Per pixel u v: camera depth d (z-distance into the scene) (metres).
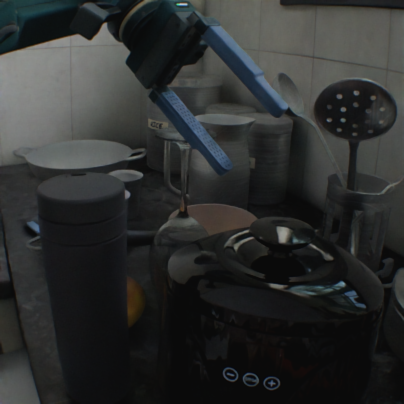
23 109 1.118
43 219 0.343
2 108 1.091
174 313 0.392
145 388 0.441
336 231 0.823
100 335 0.376
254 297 0.354
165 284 0.411
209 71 1.273
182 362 0.395
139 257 0.709
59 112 1.166
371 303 0.355
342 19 0.777
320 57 0.852
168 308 0.405
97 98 1.200
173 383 0.409
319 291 0.356
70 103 1.171
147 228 0.811
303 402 0.358
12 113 1.108
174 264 0.411
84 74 1.161
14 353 0.592
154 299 0.599
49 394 0.419
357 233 0.676
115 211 0.351
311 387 0.354
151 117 1.102
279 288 0.358
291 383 0.352
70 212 0.331
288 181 1.009
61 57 1.118
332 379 0.354
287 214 0.894
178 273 0.396
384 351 0.496
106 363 0.390
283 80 0.682
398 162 0.715
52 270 0.356
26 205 0.891
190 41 0.418
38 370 0.451
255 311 0.347
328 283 0.365
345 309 0.345
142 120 1.280
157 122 1.087
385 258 0.723
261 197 0.927
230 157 0.761
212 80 1.056
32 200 0.918
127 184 0.813
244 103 1.131
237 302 0.355
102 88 1.197
